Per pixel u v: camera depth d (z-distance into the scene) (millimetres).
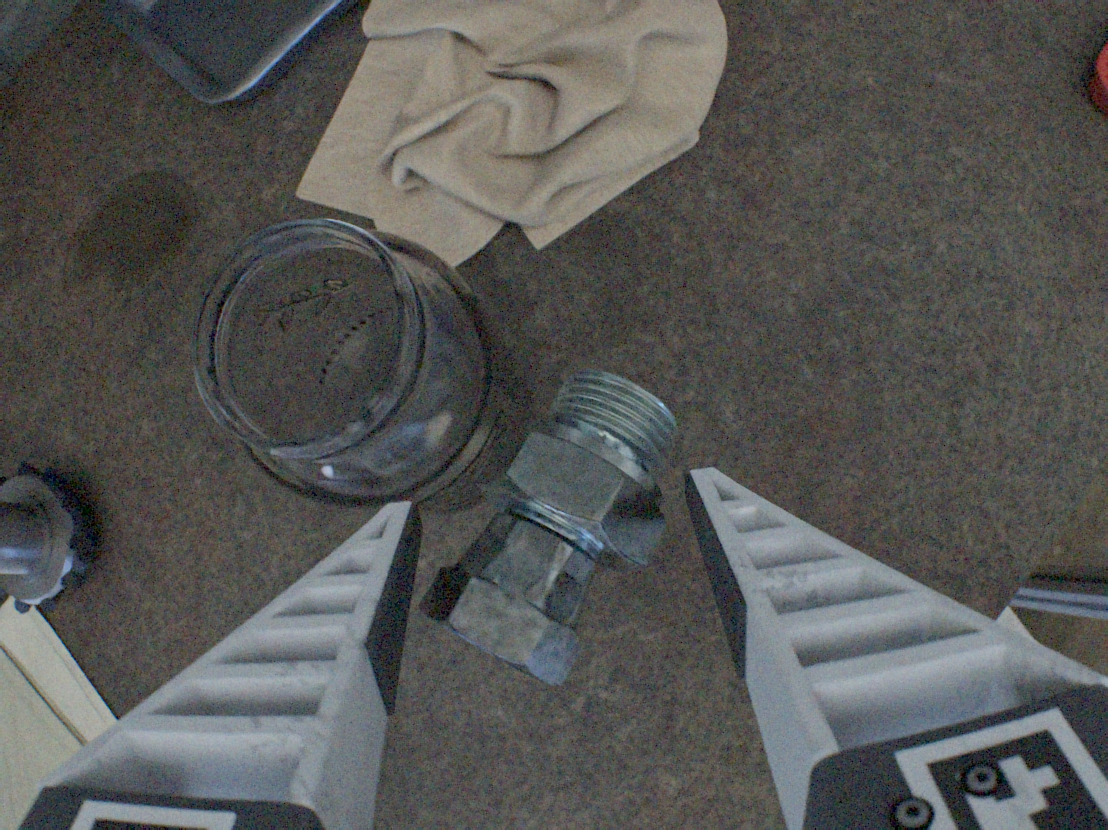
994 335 385
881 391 386
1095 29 404
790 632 89
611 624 382
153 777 82
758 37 419
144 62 455
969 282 390
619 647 380
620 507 119
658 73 397
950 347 386
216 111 443
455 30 406
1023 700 77
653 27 369
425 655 387
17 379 431
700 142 413
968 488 375
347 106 432
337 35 442
